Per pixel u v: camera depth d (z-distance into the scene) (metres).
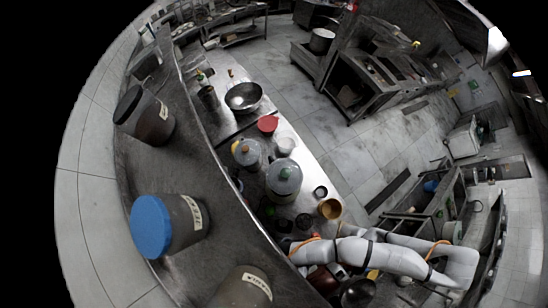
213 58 0.679
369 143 1.941
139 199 0.104
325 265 0.778
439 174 1.791
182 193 0.231
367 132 1.939
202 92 0.586
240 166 0.784
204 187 0.243
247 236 0.263
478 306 0.455
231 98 0.710
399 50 0.984
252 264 0.264
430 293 0.987
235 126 0.770
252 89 0.733
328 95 1.812
